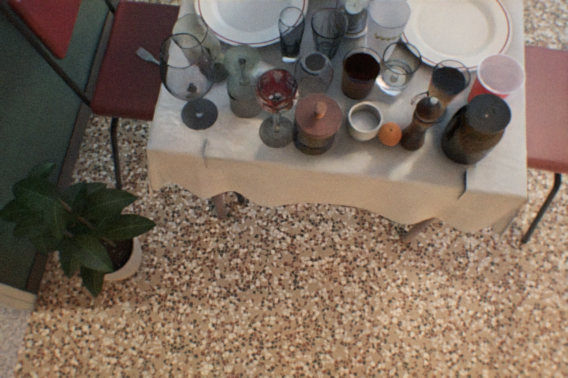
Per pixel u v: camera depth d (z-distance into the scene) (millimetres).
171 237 1868
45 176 1319
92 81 2013
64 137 1858
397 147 1165
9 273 1613
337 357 1731
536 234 1870
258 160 1155
